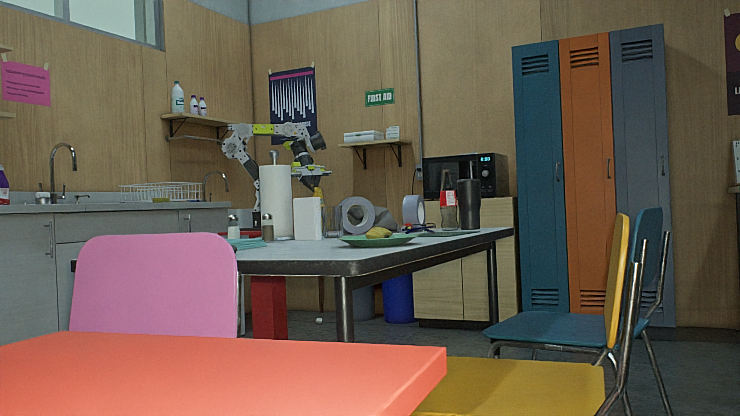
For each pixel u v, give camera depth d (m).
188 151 4.489
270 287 2.373
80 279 1.249
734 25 3.650
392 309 4.307
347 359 0.365
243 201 5.047
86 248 1.255
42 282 2.762
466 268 3.938
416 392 0.324
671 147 3.813
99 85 3.802
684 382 2.678
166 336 0.458
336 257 1.141
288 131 2.388
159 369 0.360
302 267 1.121
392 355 0.370
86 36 3.730
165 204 3.422
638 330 1.724
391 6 4.634
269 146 5.154
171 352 0.404
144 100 4.127
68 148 3.345
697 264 3.763
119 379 0.342
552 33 4.116
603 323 1.837
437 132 4.491
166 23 4.338
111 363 0.380
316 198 1.834
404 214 2.078
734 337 3.467
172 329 1.154
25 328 2.681
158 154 4.222
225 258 1.136
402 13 4.595
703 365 2.929
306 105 4.983
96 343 0.444
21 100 3.336
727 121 3.677
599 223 3.576
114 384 0.332
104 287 1.224
